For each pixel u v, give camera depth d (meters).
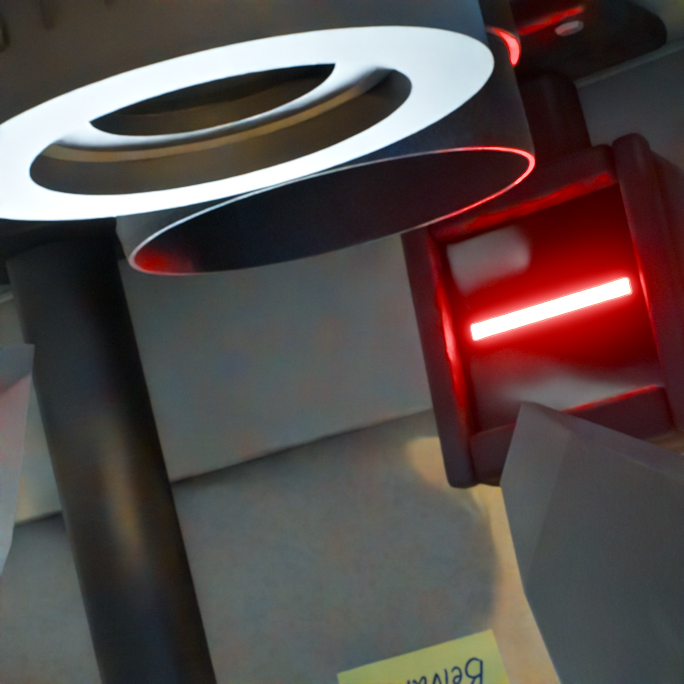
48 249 0.599
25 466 0.711
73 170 0.087
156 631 0.584
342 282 0.632
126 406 0.597
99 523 0.588
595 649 0.142
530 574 0.155
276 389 0.648
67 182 0.086
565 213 0.490
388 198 0.429
